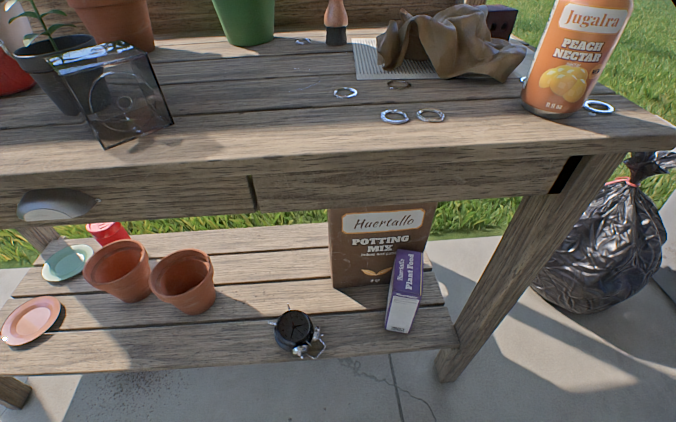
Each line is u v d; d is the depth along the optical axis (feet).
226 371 3.156
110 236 3.051
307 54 1.696
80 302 2.842
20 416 2.844
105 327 2.671
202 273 2.832
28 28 1.770
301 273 3.031
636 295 3.635
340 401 2.932
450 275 3.938
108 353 2.490
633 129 1.037
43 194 1.104
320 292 2.871
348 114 1.158
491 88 1.304
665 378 2.940
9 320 2.666
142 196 1.190
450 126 1.075
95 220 1.259
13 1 0.962
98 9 1.533
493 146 0.997
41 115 1.244
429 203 2.226
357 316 2.688
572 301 3.242
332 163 1.002
